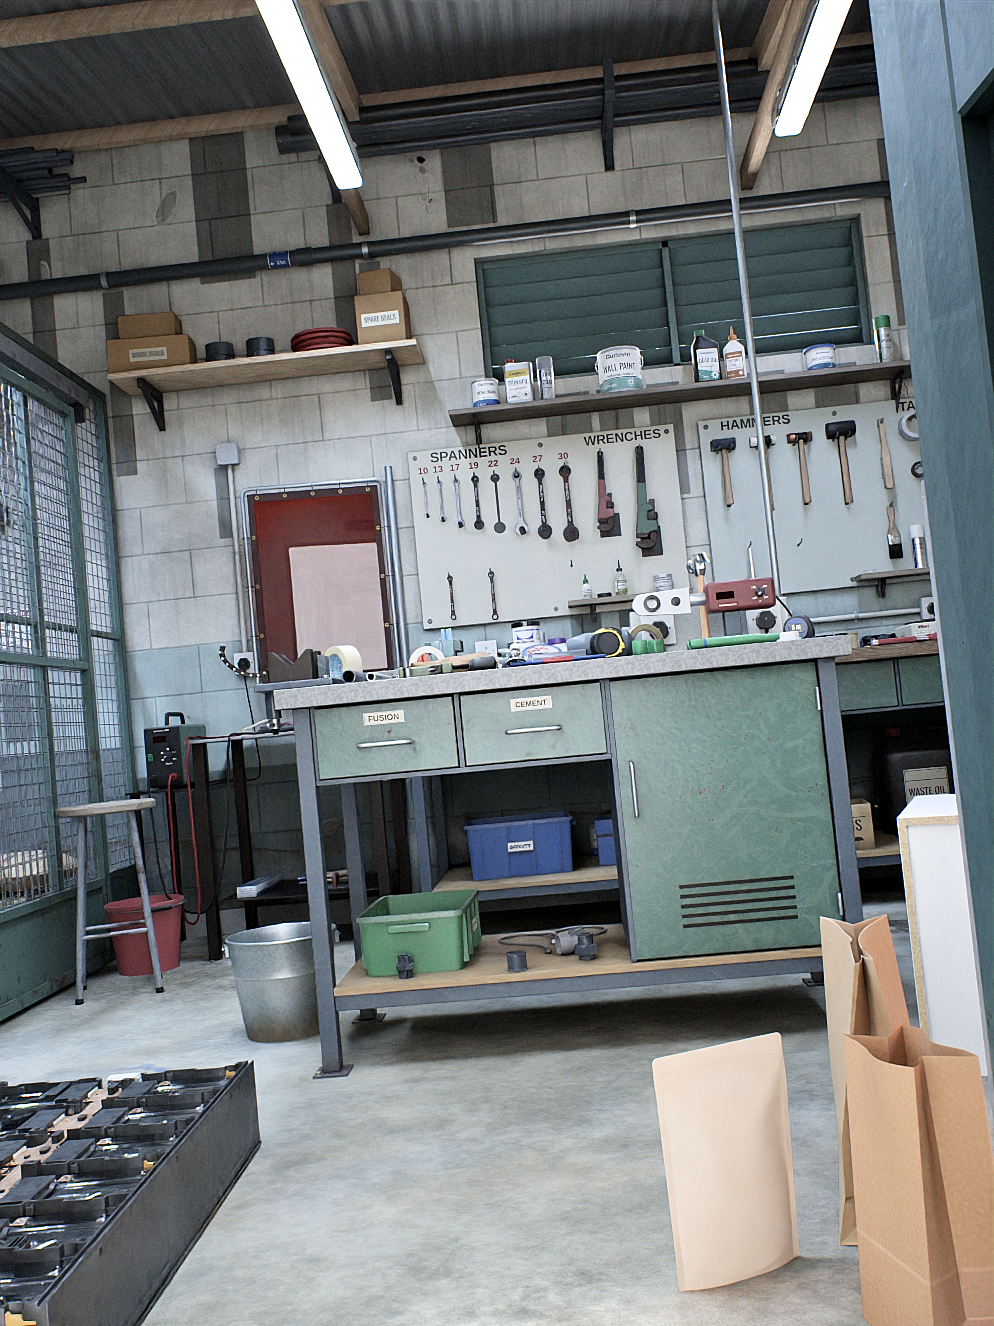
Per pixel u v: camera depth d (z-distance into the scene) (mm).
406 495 5047
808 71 3943
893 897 4374
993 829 744
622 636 2981
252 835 5017
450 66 4835
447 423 5051
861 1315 1477
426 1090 2568
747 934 2724
